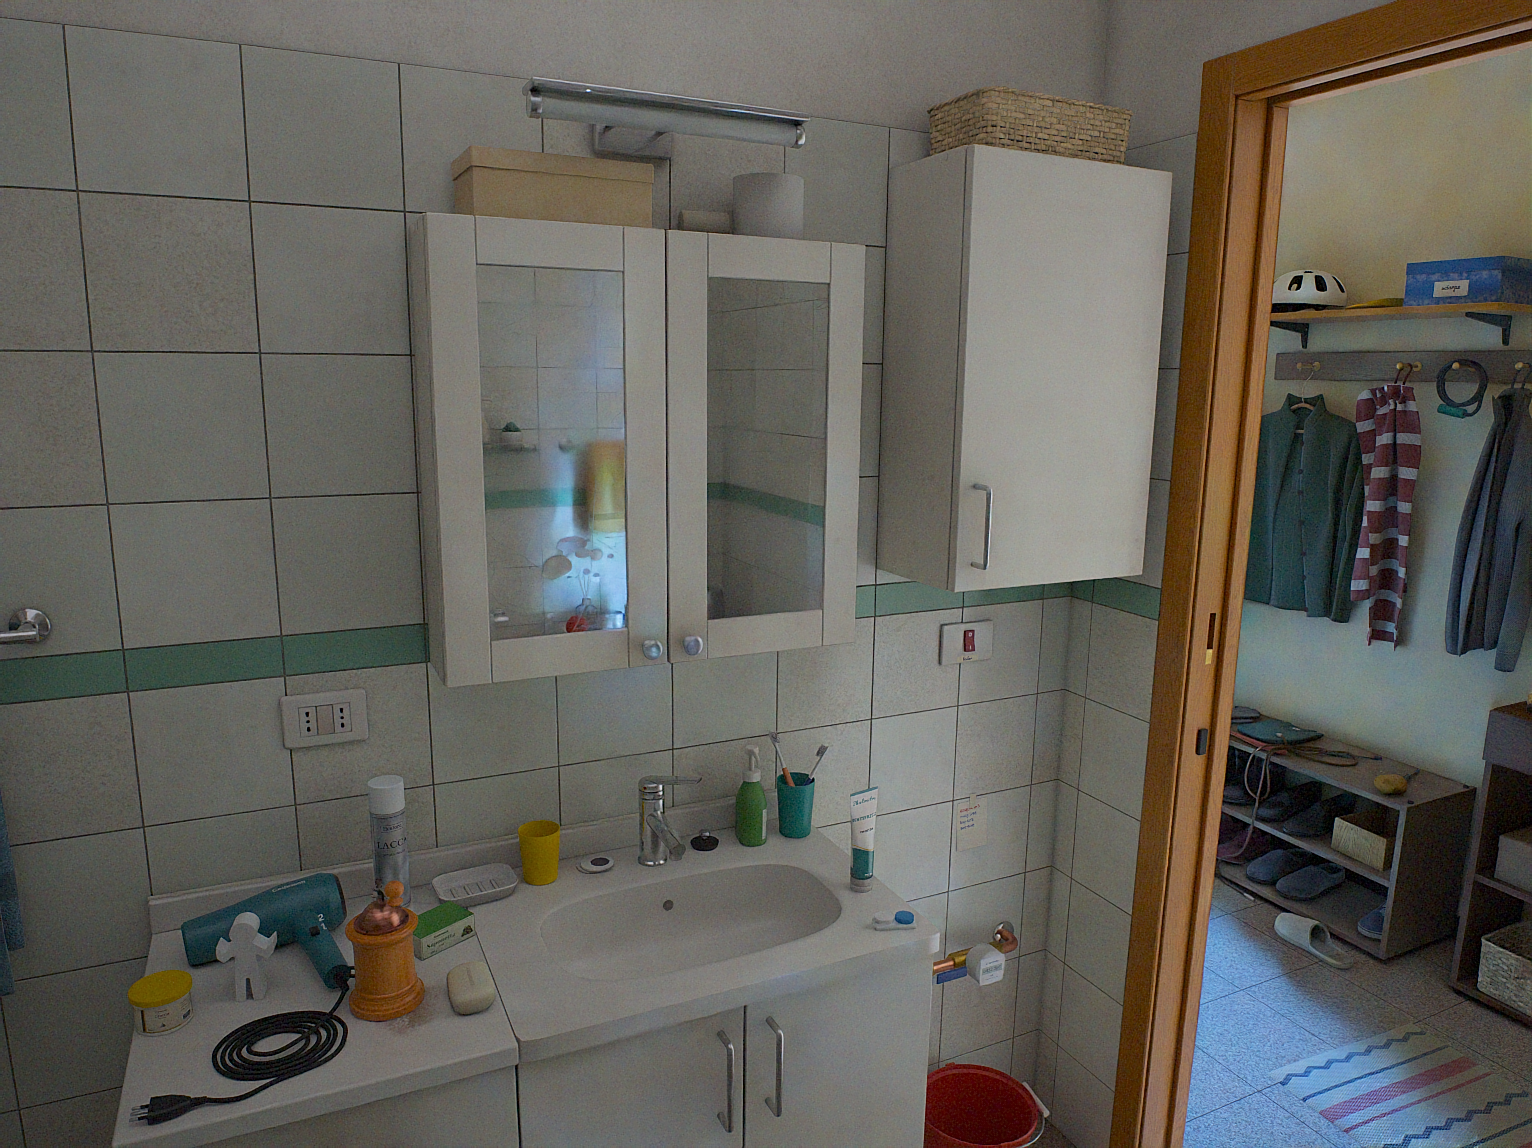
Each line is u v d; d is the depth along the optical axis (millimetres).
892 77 1742
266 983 1330
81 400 1315
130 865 1435
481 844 1648
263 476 1424
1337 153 3219
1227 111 1676
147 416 1351
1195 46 1737
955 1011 2175
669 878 1655
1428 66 1471
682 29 1574
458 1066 1201
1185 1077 2060
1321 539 3292
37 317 1278
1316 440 3274
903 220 1731
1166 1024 2021
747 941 1677
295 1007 1292
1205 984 2818
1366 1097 2351
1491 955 2675
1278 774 3474
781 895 1712
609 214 1436
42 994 1413
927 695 1994
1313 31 1526
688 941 1662
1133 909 2002
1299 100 1670
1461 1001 2732
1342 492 3227
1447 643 2948
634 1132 1347
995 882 2159
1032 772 2150
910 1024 1524
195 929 1363
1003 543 1706
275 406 1416
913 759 2006
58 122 1252
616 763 1734
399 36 1408
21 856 1373
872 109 1736
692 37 1583
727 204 1647
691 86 1596
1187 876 1968
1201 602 1833
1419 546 3078
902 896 2056
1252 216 1742
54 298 1283
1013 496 1698
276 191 1370
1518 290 2669
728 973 1386
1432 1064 2466
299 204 1386
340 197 1405
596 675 1691
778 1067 1384
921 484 1740
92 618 1363
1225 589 1872
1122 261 1712
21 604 1325
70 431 1315
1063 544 1763
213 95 1319
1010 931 2193
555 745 1681
